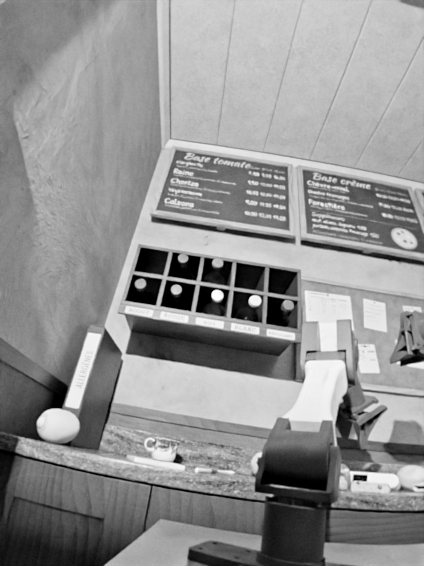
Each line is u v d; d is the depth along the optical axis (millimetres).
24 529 510
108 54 809
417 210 1567
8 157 505
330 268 1409
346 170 1701
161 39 1245
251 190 1558
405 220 1526
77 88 687
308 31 1172
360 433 739
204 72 1388
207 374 1150
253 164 1676
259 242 1457
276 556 272
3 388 590
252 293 1036
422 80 1236
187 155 1680
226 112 1545
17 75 478
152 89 1318
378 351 1211
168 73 1406
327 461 316
